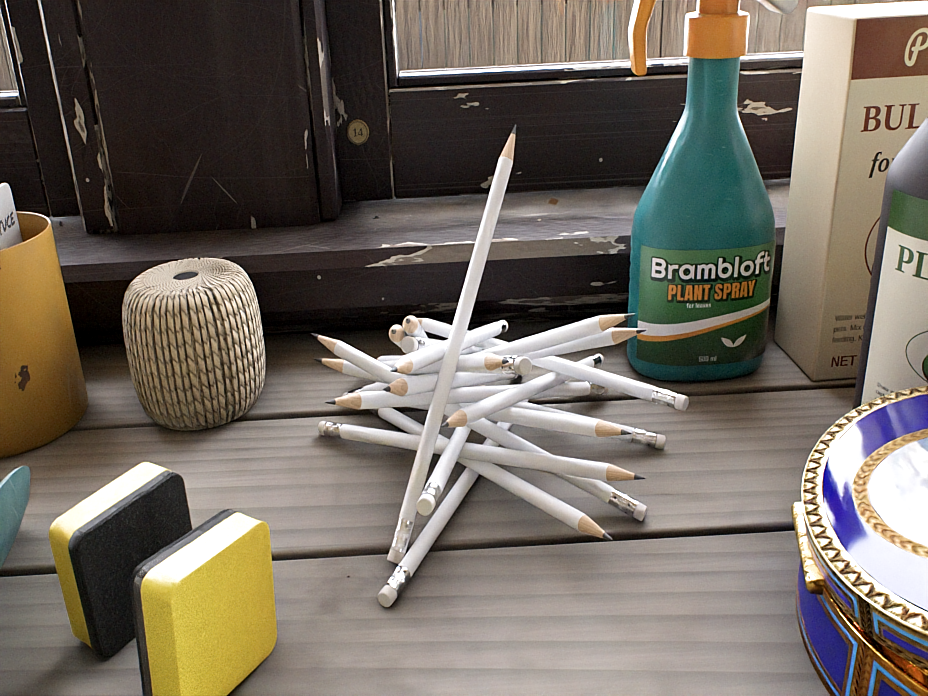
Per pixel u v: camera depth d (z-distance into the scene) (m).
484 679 0.316
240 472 0.444
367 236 0.565
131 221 0.586
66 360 0.480
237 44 0.547
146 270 0.540
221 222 0.588
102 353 0.577
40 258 0.455
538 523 0.396
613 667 0.318
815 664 0.312
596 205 0.604
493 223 0.399
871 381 0.400
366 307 0.551
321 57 0.557
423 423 0.479
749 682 0.310
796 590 0.346
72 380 0.486
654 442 0.442
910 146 0.372
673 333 0.493
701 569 0.364
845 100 0.444
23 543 0.399
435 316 0.573
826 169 0.466
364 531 0.396
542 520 0.398
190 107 0.560
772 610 0.341
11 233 0.475
